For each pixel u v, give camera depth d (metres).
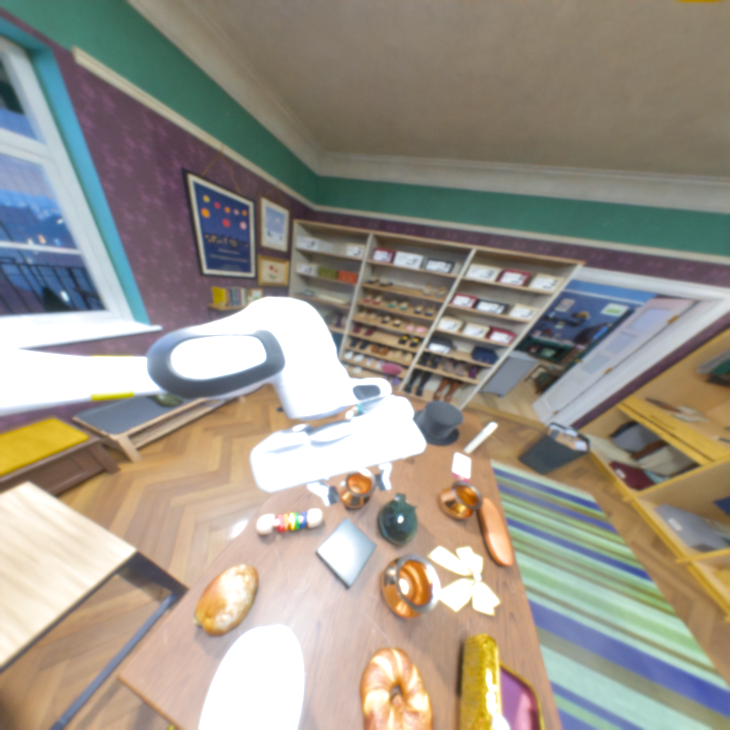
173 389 0.176
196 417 1.768
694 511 1.611
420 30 0.845
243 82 1.214
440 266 1.823
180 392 0.178
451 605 0.453
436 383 2.773
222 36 1.011
